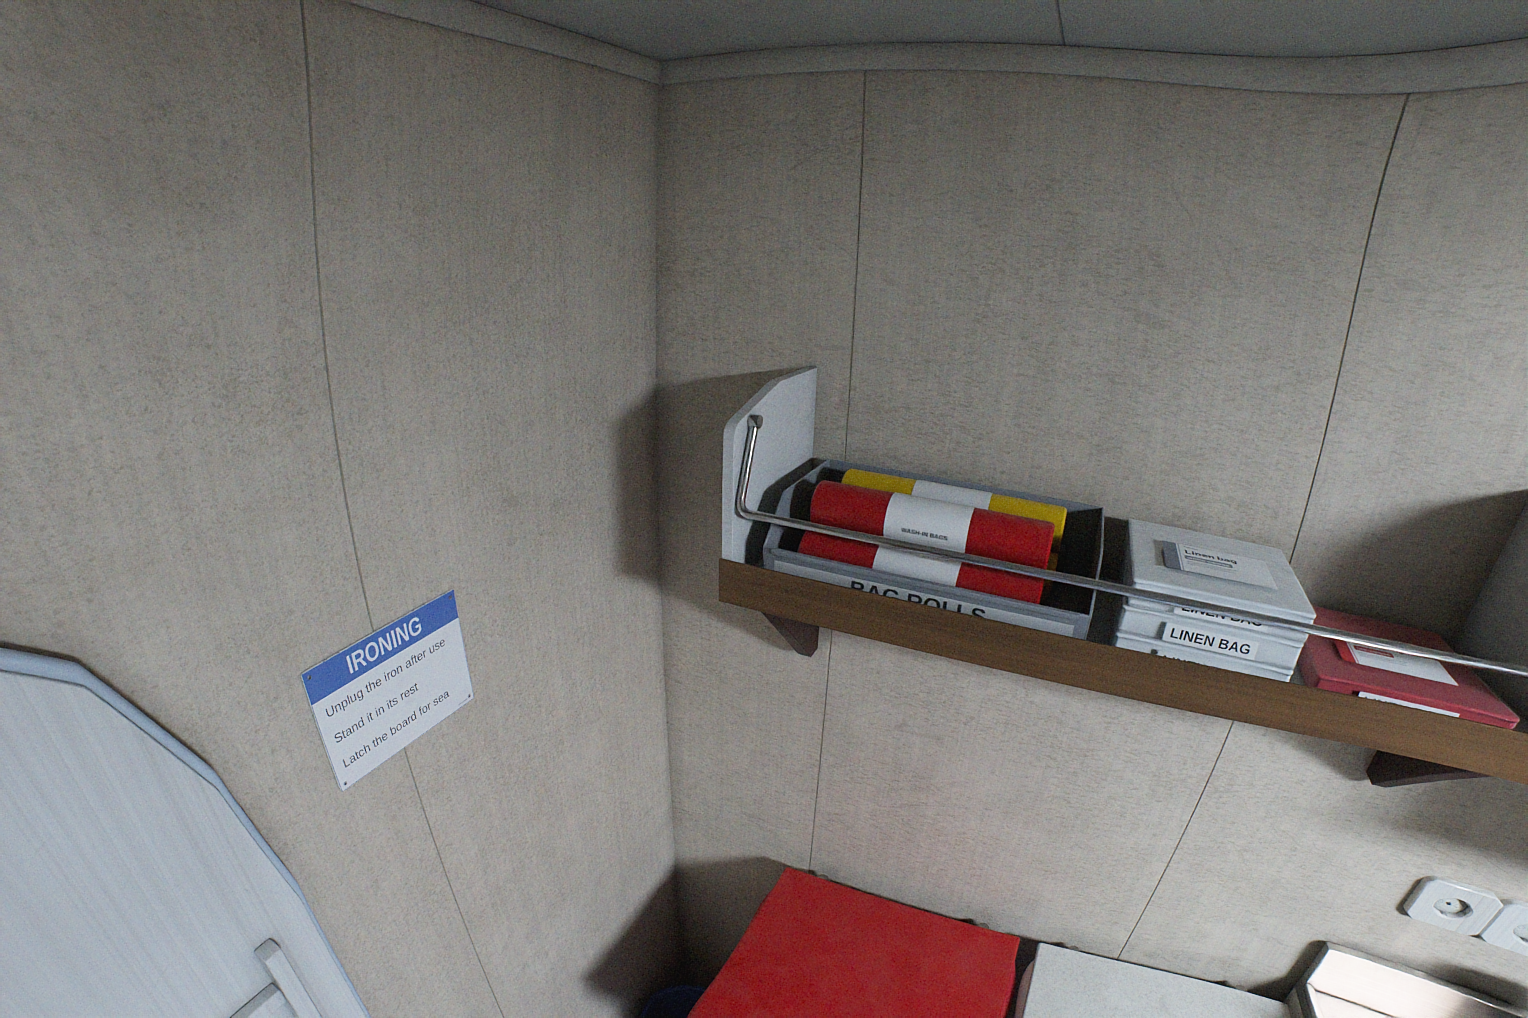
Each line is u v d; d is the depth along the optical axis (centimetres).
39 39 33.0
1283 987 93.4
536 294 79.0
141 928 42.4
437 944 79.8
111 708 39.3
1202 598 62.6
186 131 39.8
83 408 38.0
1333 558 72.8
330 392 57.1
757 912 116.2
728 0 62.2
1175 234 69.9
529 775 94.4
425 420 68.2
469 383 72.8
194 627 48.0
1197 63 61.6
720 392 102.0
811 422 96.4
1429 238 58.0
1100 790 97.0
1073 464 84.3
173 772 43.8
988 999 96.3
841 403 94.8
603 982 123.8
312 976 57.2
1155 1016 90.0
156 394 42.3
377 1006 70.4
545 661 94.0
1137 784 94.1
